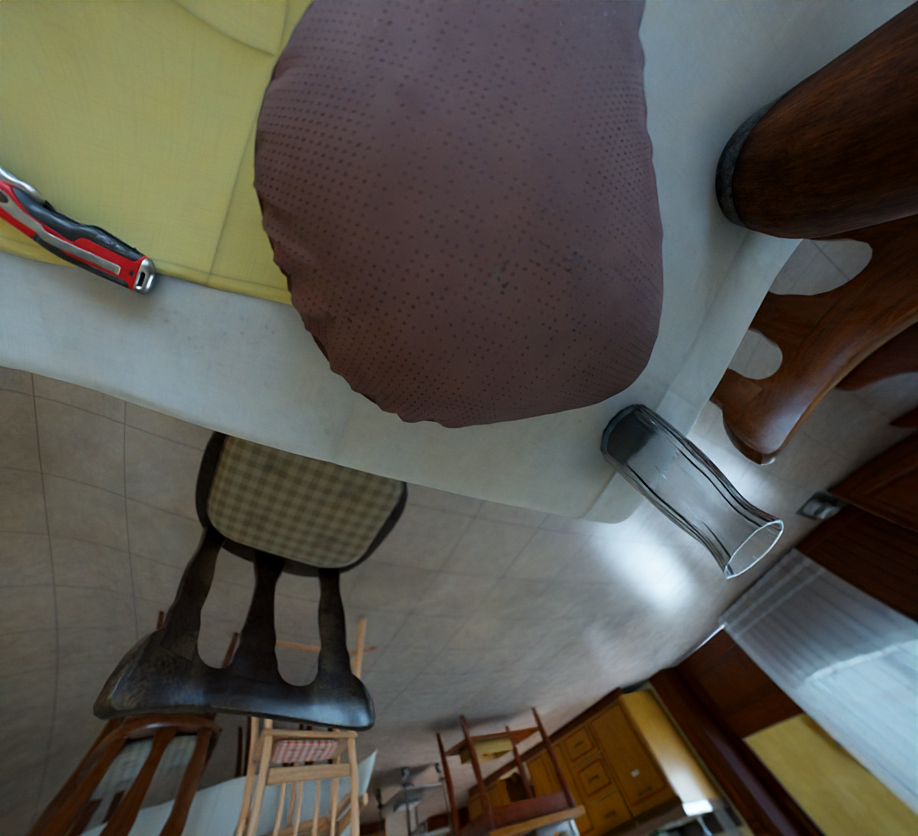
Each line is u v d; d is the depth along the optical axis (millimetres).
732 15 247
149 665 447
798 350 453
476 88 138
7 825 1964
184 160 221
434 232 164
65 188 211
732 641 3043
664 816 2530
